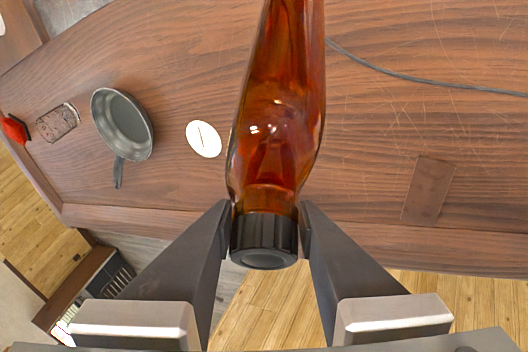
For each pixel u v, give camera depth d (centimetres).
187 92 58.3
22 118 80.3
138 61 55.4
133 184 85.7
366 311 7.5
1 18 52.9
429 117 49.6
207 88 56.5
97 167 85.6
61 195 107.8
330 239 11.8
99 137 75.4
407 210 63.5
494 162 51.5
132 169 80.8
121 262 391.3
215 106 59.1
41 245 318.9
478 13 36.6
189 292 7.8
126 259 404.3
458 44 40.4
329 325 9.4
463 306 211.2
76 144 80.8
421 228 66.0
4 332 267.2
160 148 71.7
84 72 60.5
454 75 43.7
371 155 57.8
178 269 8.7
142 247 358.0
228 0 43.6
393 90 48.2
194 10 45.7
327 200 68.6
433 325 7.5
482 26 37.6
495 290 215.3
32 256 307.2
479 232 62.3
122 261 392.9
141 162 77.5
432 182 57.3
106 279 367.5
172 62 54.0
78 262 372.0
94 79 61.4
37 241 313.5
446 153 53.2
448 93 45.9
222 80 54.5
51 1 50.9
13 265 283.1
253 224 13.2
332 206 69.5
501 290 214.3
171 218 88.8
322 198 68.6
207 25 47.3
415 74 45.4
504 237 60.9
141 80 58.7
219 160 69.1
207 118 61.7
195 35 49.1
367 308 7.6
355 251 11.1
